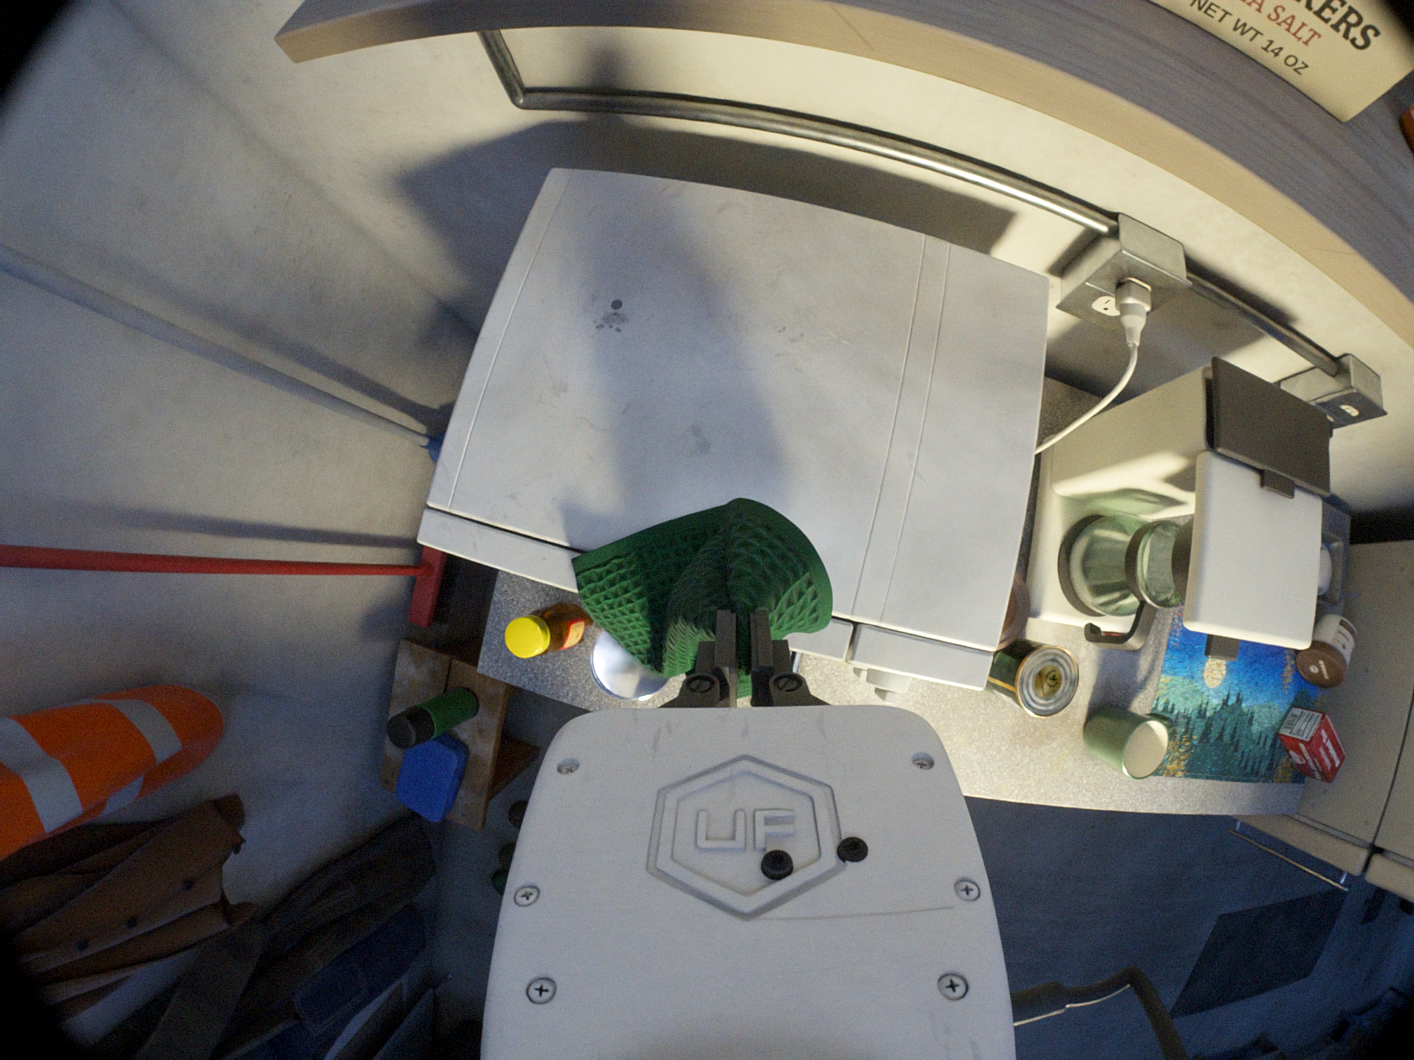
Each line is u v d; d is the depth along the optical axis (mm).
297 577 794
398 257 814
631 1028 59
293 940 722
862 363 387
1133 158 295
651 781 109
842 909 78
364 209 648
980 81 123
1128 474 452
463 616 1446
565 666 642
